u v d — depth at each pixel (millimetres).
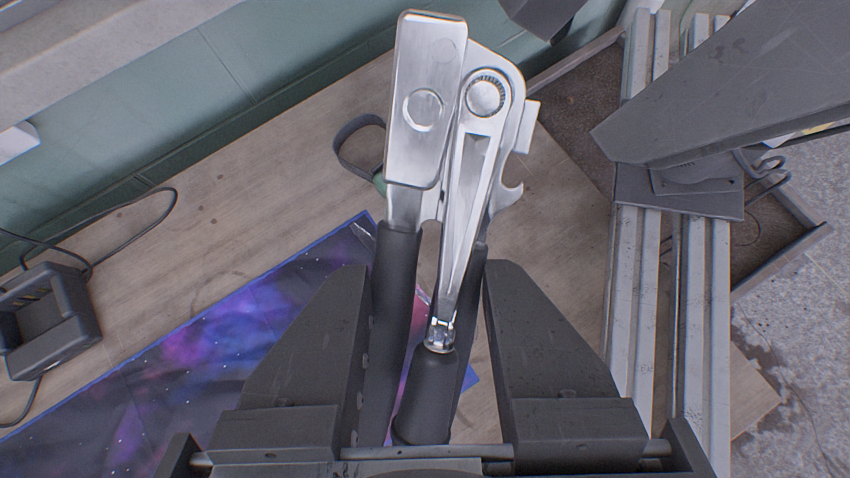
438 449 127
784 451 1179
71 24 392
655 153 112
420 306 494
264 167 561
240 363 488
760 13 97
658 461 131
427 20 151
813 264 1321
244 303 508
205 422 471
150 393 484
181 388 484
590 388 135
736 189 460
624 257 456
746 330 1277
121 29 403
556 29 151
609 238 500
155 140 612
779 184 484
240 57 582
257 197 549
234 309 506
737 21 99
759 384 449
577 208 518
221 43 550
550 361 144
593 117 959
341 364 147
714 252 453
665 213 883
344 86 591
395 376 215
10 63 383
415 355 179
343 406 134
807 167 1413
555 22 147
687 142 107
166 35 431
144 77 529
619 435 116
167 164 660
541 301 166
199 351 495
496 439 449
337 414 126
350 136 567
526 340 151
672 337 458
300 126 576
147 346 500
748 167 410
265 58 605
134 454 466
